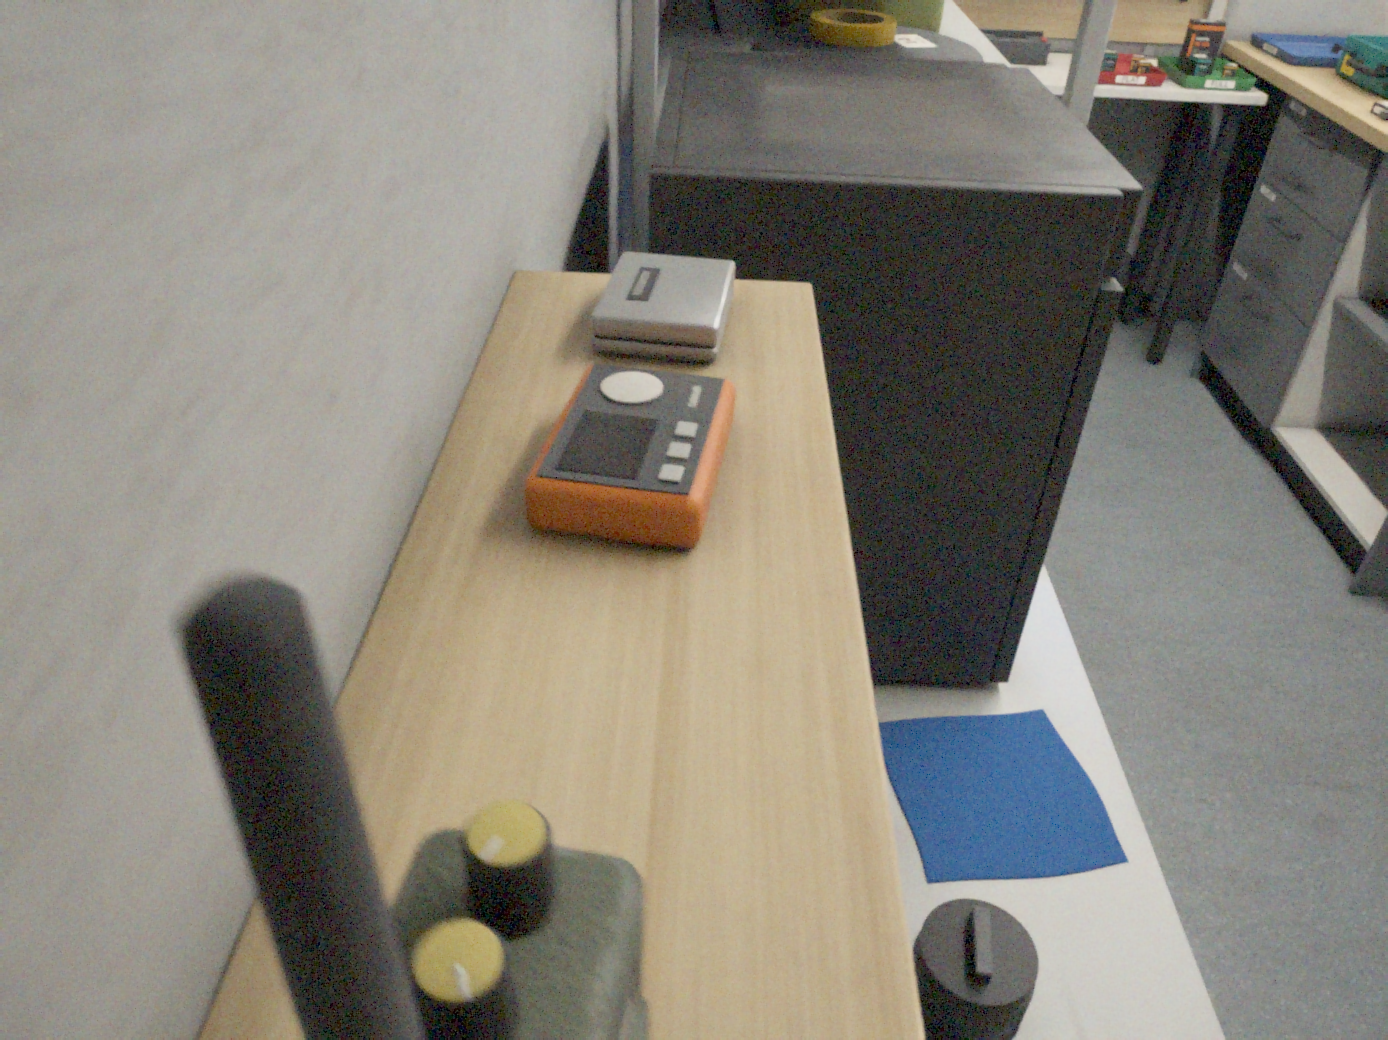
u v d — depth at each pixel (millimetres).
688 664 345
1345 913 1789
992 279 786
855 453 880
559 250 777
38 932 180
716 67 1005
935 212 757
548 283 586
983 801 930
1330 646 2343
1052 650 1094
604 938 139
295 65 274
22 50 165
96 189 187
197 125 223
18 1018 175
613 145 1160
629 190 1417
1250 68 3032
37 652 176
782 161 778
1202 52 3016
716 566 388
